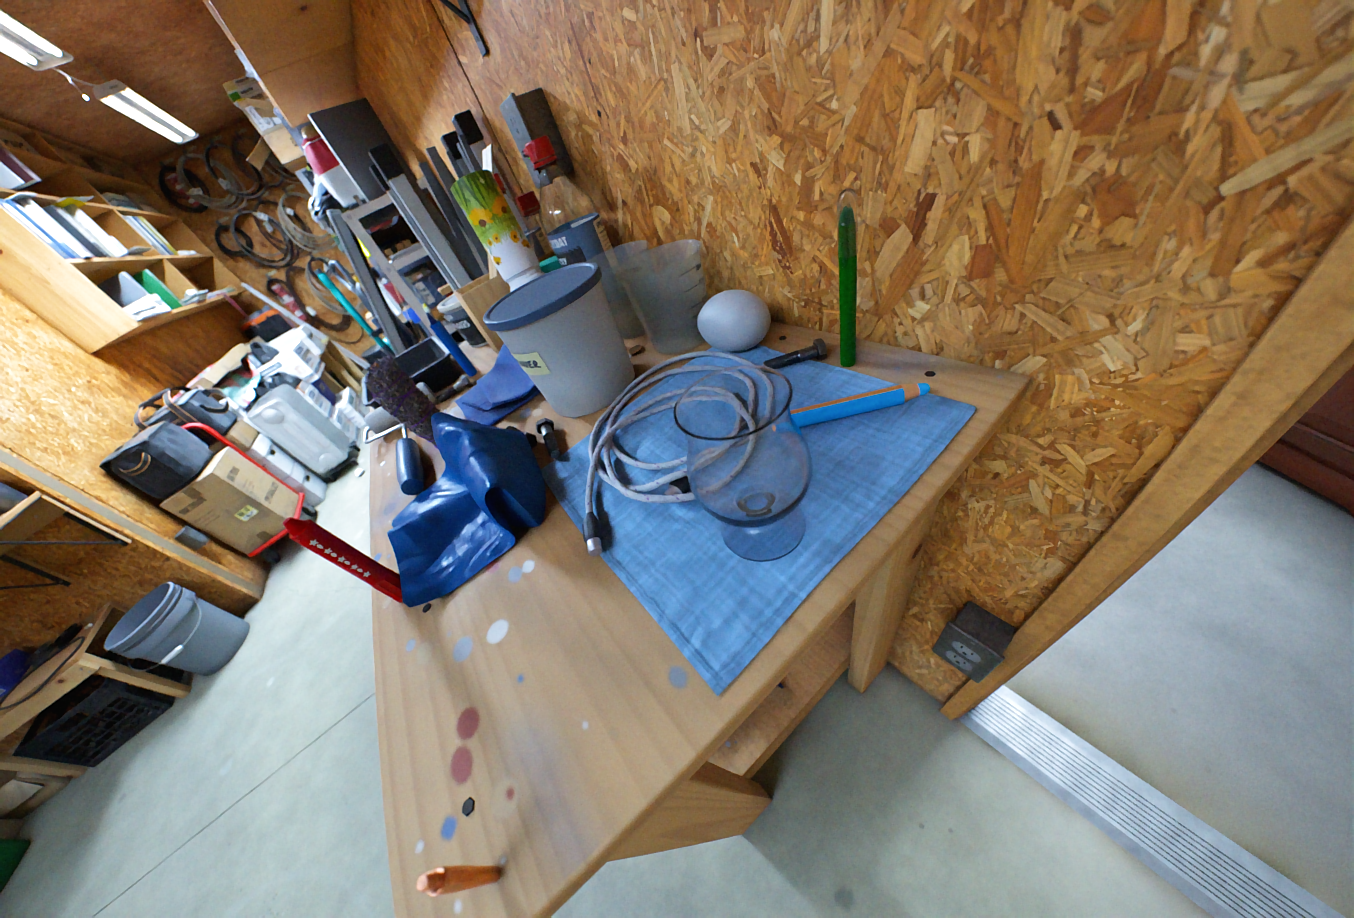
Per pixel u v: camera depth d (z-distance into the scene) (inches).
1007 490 13.15
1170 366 7.83
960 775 25.67
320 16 31.65
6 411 46.29
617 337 15.57
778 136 11.62
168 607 52.74
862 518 8.84
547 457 14.91
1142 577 29.93
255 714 49.26
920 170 9.36
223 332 121.39
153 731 52.75
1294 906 16.65
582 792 6.71
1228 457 7.53
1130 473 9.73
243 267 138.02
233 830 38.04
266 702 50.24
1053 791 23.40
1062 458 10.98
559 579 10.44
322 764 41.06
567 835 6.30
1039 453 11.46
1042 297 9.03
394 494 16.79
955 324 11.13
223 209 126.75
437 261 33.94
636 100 14.96
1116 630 28.19
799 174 11.91
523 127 19.47
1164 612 27.79
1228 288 6.46
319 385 111.57
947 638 18.78
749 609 8.18
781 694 26.55
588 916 26.17
